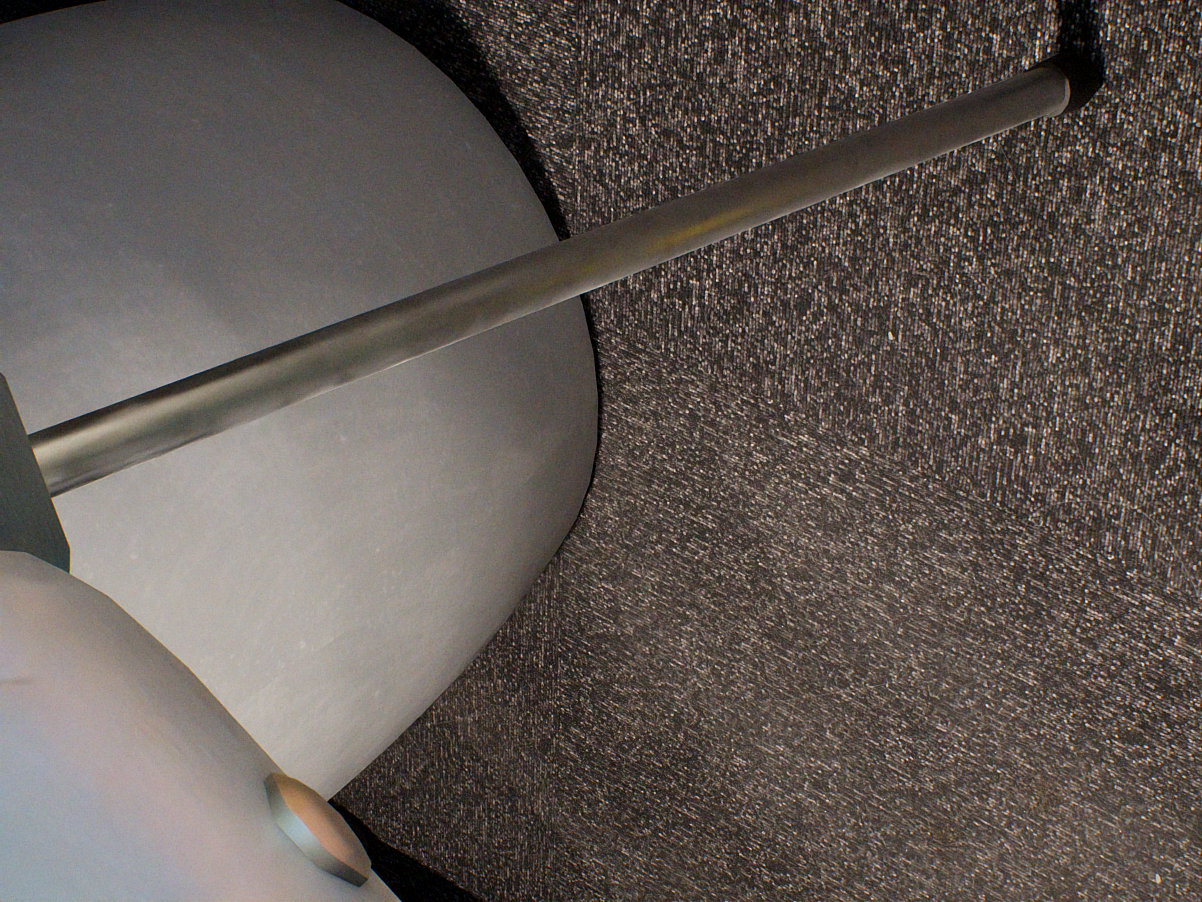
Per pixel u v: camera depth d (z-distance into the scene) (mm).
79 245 1542
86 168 1577
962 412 1639
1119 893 1720
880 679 1770
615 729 1947
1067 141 1516
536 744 2007
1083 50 1486
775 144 1642
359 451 1610
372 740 1714
